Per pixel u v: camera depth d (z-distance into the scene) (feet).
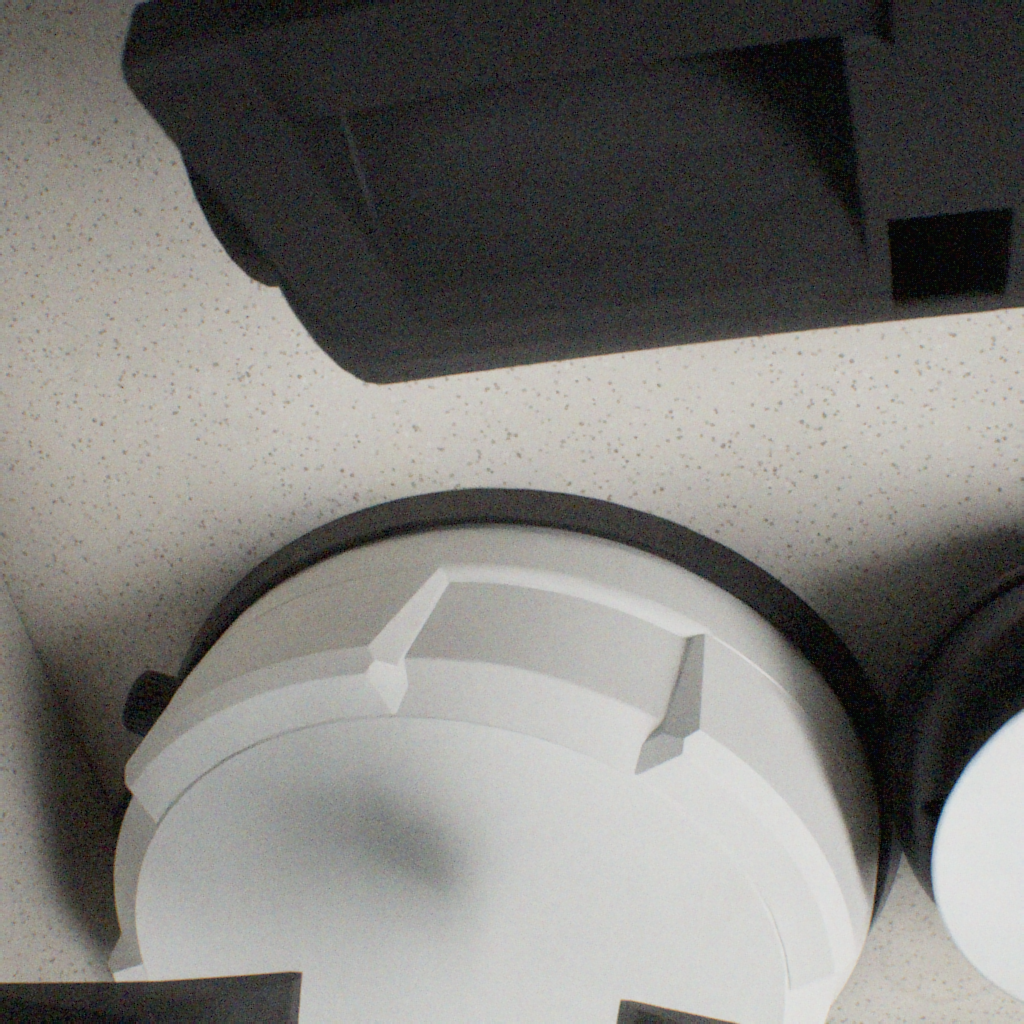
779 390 0.809
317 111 0.295
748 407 0.816
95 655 0.958
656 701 0.708
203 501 0.899
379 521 0.858
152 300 0.853
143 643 0.947
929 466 0.810
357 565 0.817
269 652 0.731
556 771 0.687
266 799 0.723
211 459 0.887
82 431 0.895
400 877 0.727
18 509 0.926
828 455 0.818
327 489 0.881
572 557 0.800
